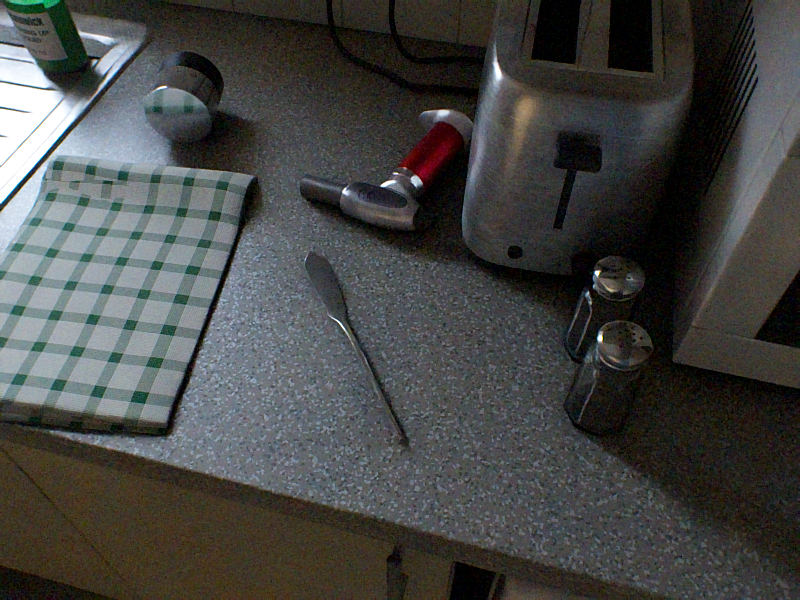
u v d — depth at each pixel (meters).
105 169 0.709
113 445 0.543
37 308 0.619
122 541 0.899
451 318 0.616
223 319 0.617
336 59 0.867
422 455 0.535
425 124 0.748
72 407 0.555
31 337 0.600
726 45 0.609
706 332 0.532
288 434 0.547
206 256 0.657
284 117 0.796
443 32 0.878
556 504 0.511
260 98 0.819
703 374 0.579
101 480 0.732
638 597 0.483
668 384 0.573
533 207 0.574
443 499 0.513
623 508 0.509
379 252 0.666
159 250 0.662
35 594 1.356
